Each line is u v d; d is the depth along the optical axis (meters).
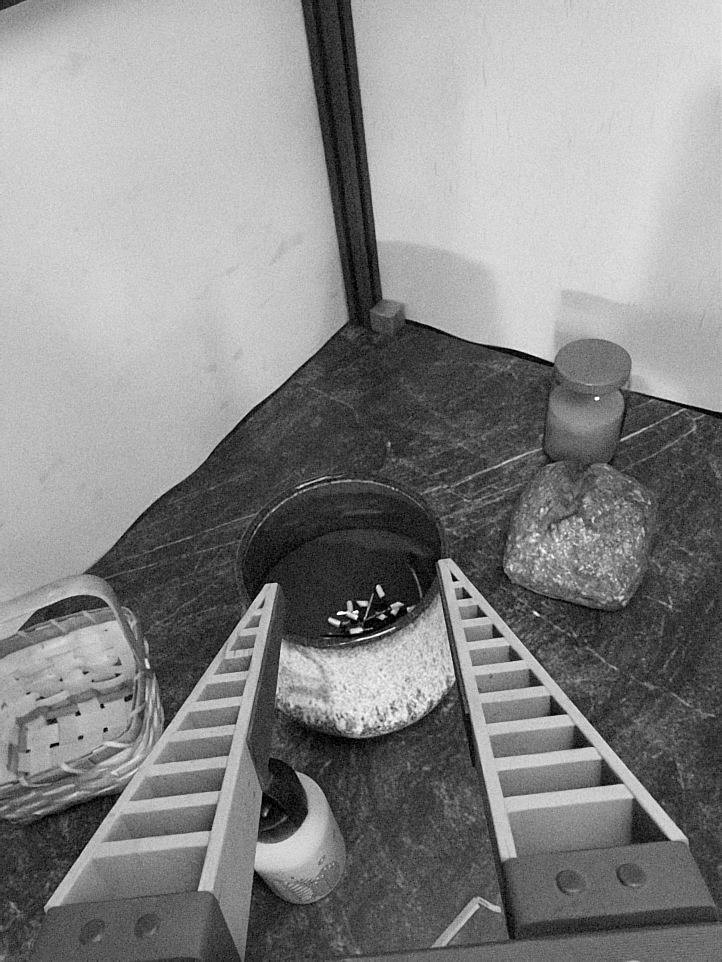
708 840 0.586
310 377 1.050
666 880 0.122
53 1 0.595
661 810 0.135
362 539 0.740
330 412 0.993
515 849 0.146
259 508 0.892
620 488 0.736
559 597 0.740
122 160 0.700
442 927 0.570
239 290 0.905
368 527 0.725
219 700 0.187
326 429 0.971
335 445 0.948
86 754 0.573
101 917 0.134
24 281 0.667
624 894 0.122
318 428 0.975
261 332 0.968
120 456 0.847
